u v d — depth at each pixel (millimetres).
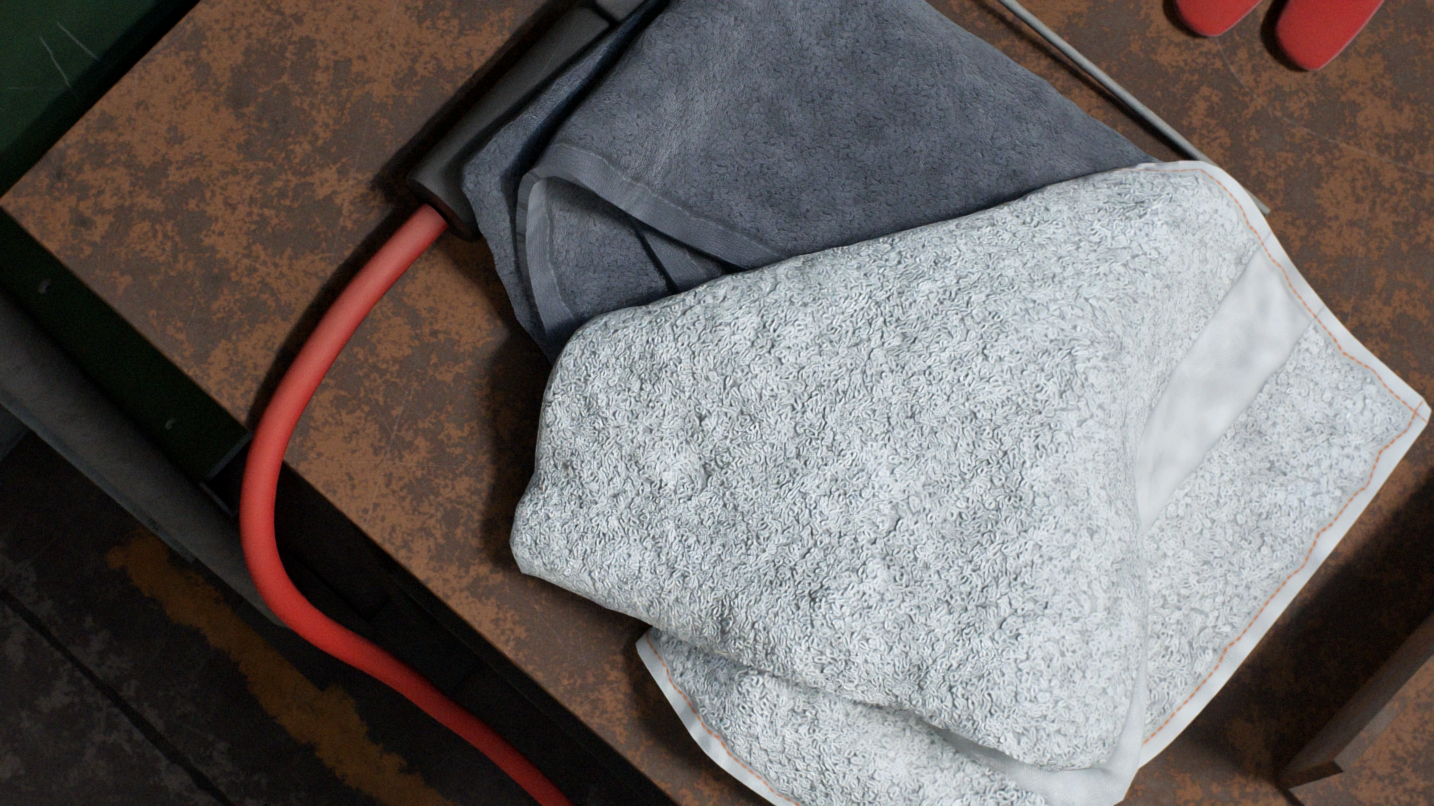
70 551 1475
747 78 623
